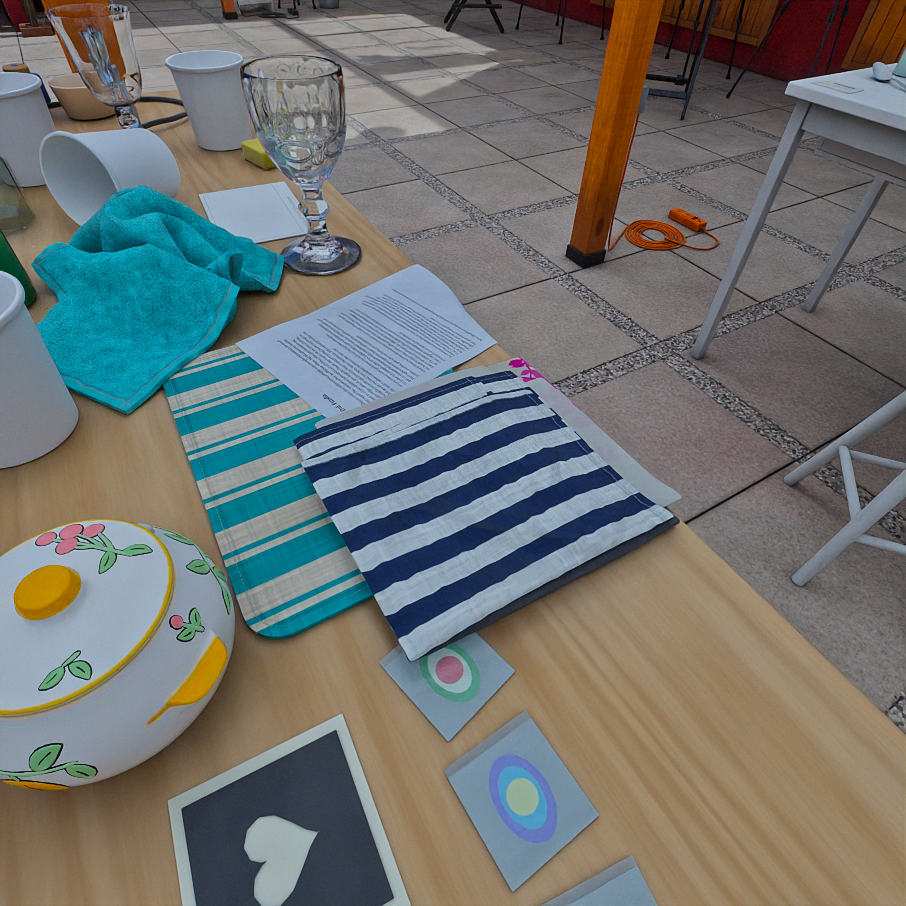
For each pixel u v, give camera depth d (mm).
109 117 850
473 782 246
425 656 285
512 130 3219
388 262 566
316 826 233
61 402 375
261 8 5578
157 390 423
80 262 495
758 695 278
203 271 445
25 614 208
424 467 353
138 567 234
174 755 252
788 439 1519
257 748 255
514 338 1806
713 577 323
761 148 3121
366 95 3621
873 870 230
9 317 317
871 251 2296
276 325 485
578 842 234
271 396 415
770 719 270
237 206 642
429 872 226
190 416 398
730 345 1812
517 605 299
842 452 1225
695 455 1466
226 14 5126
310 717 265
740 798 247
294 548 324
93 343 440
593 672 283
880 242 2355
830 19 3155
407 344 463
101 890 219
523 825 236
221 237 505
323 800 240
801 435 1530
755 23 4166
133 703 213
